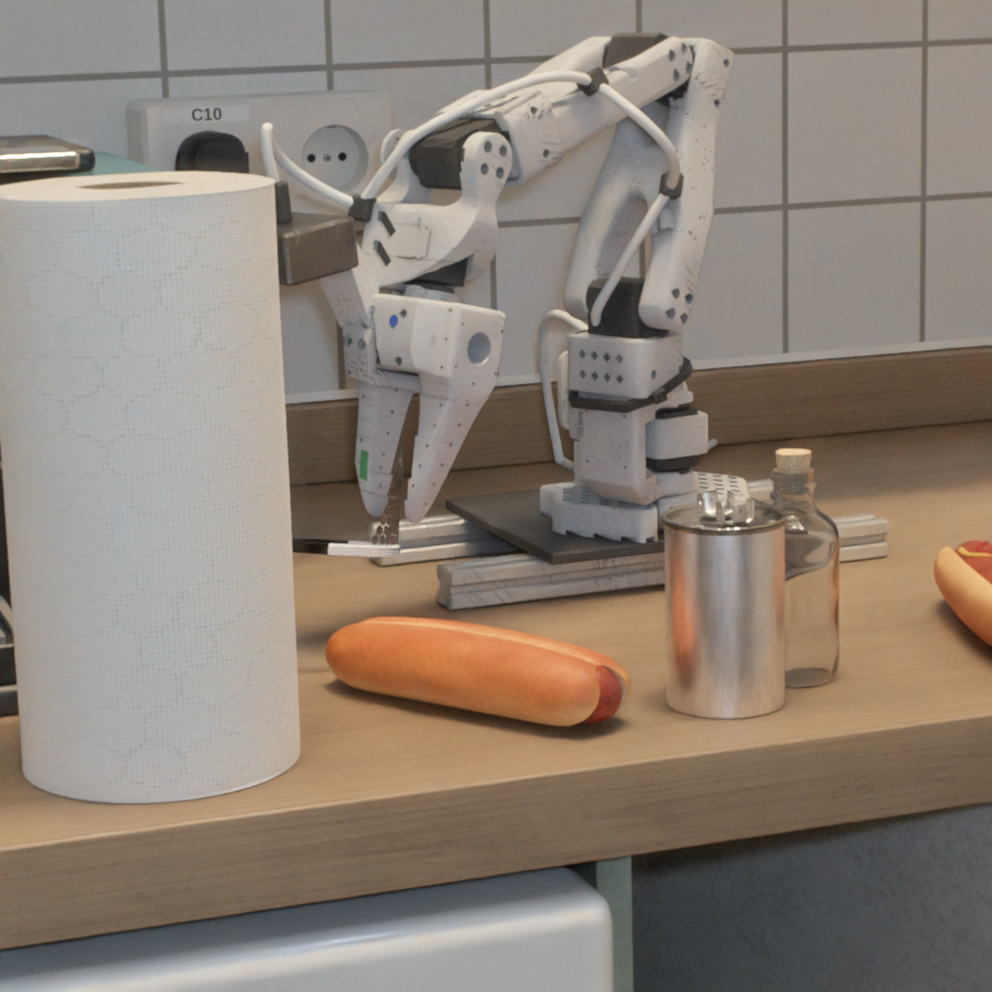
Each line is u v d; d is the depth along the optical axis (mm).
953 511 1424
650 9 1567
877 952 1265
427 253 1129
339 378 1545
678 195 1207
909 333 1670
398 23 1515
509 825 983
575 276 1252
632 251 1216
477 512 1331
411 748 1020
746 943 1420
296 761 1007
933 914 1205
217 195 928
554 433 1396
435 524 1334
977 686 1085
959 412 1683
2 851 917
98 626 948
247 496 956
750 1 1588
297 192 1467
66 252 919
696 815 1009
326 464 1543
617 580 1263
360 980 972
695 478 1323
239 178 985
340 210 1478
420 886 976
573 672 1024
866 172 1637
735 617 1038
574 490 1301
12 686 1078
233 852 947
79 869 928
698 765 1005
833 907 1309
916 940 1224
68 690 958
